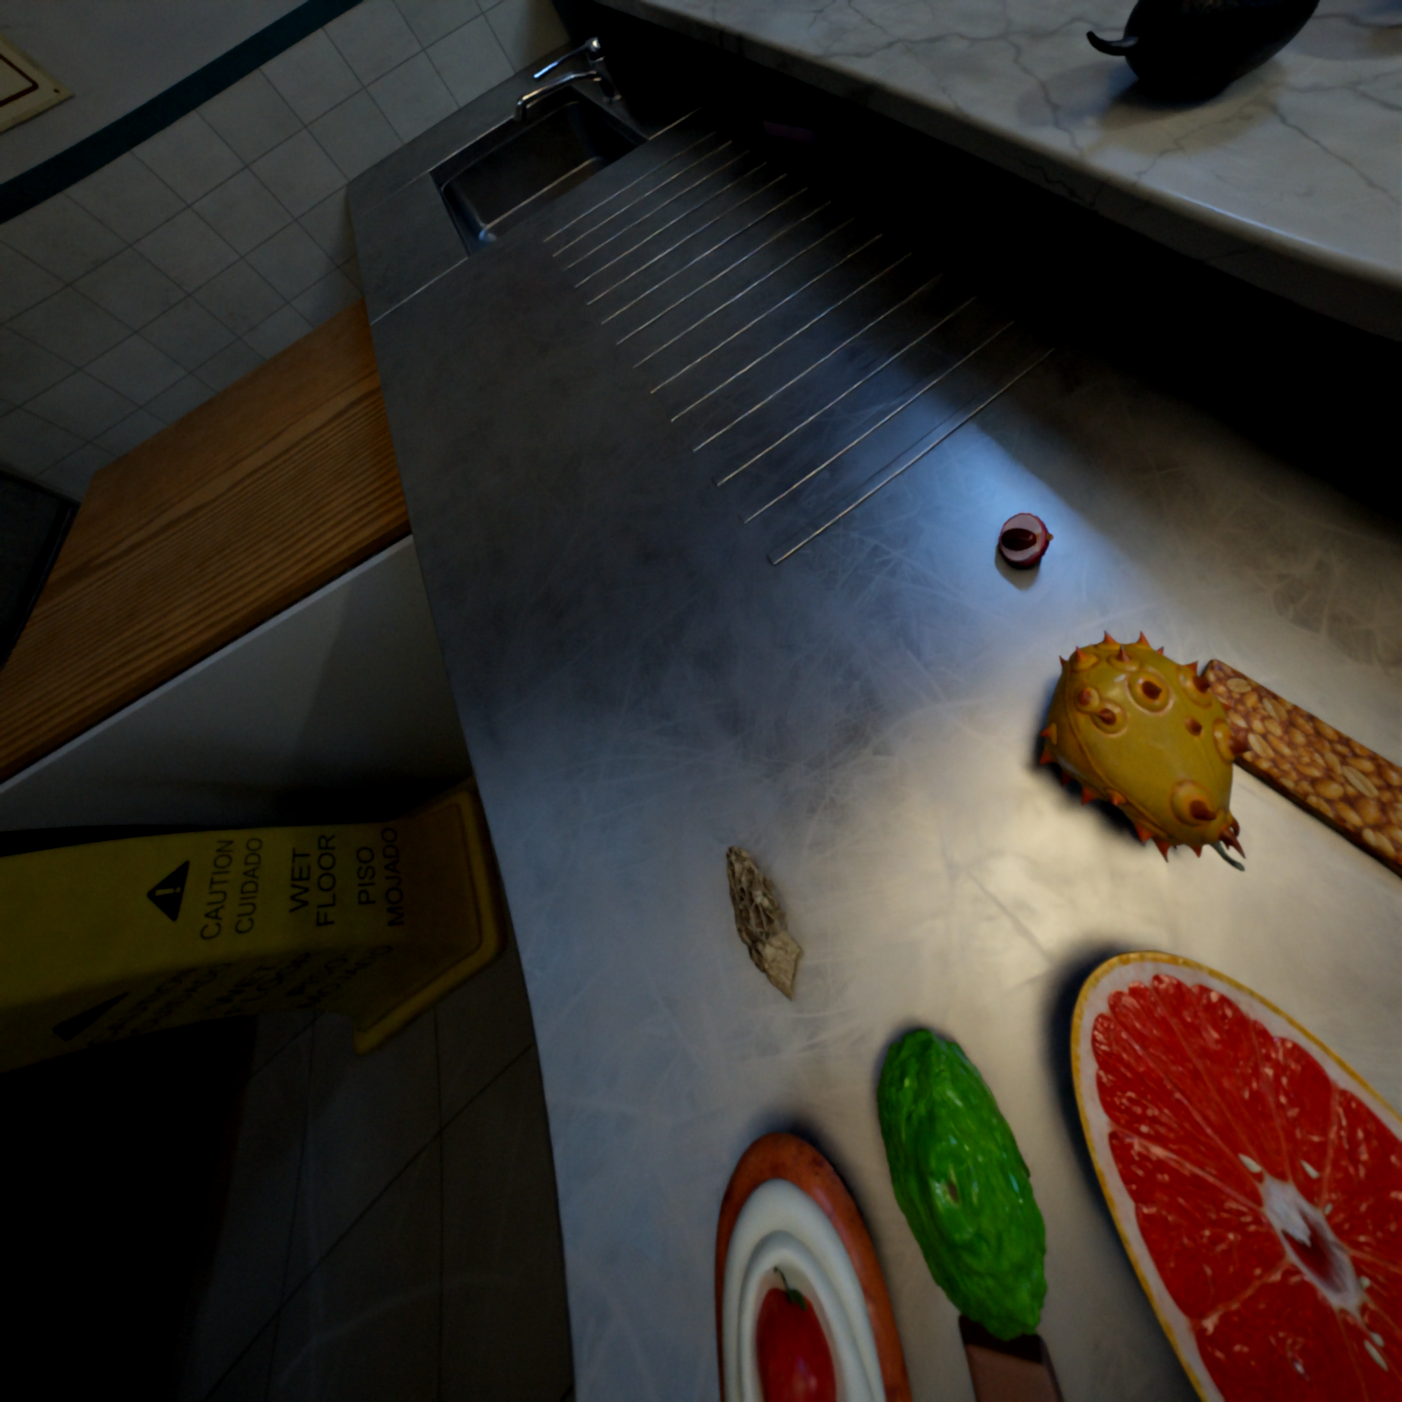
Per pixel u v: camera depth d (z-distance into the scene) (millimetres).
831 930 337
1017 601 411
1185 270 517
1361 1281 224
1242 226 326
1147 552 399
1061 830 329
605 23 1421
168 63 1104
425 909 1055
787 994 321
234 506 978
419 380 806
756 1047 319
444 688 1077
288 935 852
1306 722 314
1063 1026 291
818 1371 229
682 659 470
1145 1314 256
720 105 977
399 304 948
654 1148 313
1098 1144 242
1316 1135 235
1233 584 370
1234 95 384
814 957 332
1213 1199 233
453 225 1045
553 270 851
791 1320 235
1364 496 373
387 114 1334
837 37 615
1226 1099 241
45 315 1227
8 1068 703
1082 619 389
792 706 422
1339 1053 271
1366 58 366
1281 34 348
